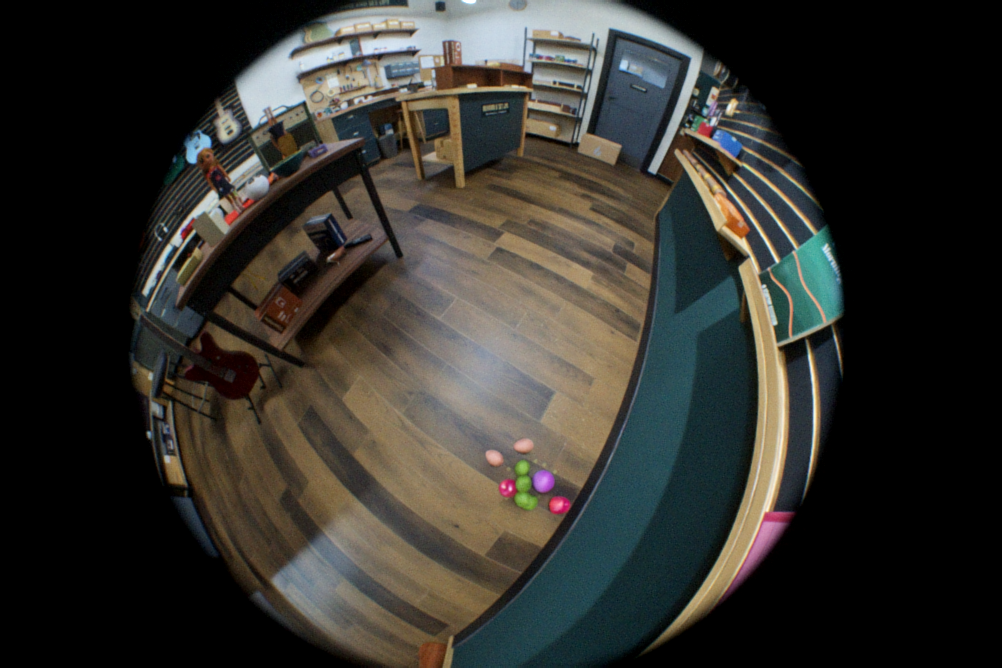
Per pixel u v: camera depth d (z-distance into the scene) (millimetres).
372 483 688
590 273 1175
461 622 374
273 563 348
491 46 1435
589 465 725
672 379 573
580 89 1536
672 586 112
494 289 1112
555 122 2327
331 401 839
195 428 600
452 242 1285
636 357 923
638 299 1097
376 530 589
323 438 756
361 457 735
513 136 1733
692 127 643
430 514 644
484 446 778
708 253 581
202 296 317
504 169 1848
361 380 891
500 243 1276
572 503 656
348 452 739
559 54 1258
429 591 462
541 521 629
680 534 202
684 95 846
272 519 503
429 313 1049
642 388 746
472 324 1020
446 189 1634
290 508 564
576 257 1233
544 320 1029
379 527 598
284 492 598
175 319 648
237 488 522
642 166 2139
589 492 617
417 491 687
